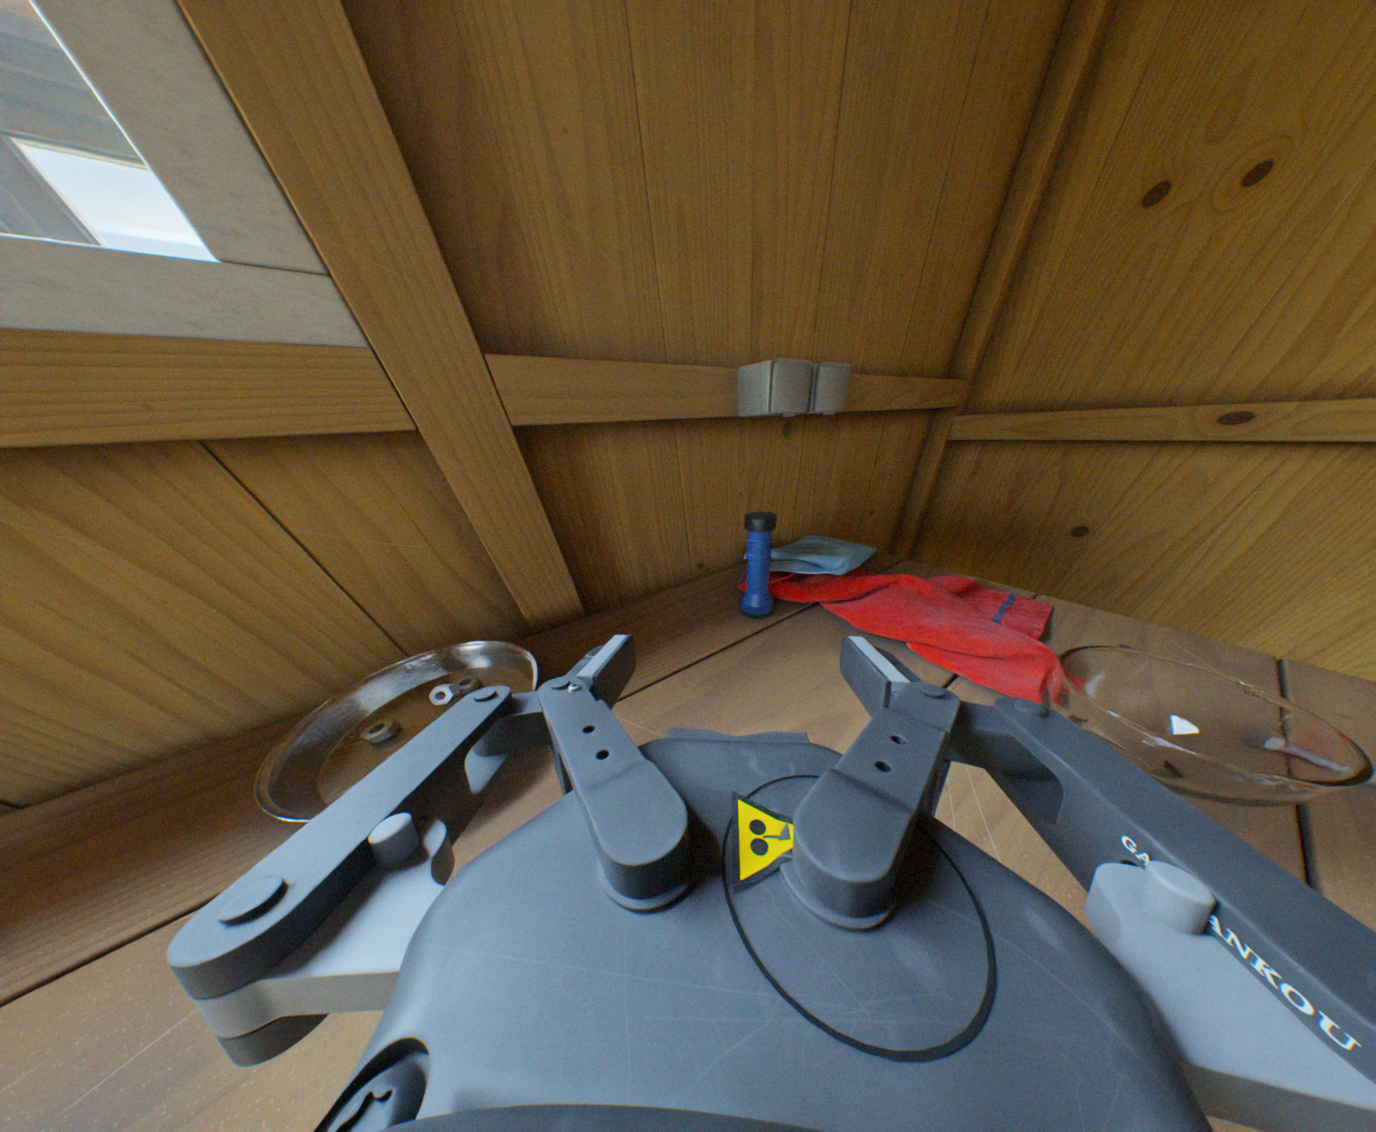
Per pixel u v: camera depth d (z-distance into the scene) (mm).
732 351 375
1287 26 349
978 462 710
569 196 245
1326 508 439
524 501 289
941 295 536
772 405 335
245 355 177
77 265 148
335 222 173
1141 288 477
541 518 304
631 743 63
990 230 531
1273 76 363
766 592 348
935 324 562
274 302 181
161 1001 130
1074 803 58
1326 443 421
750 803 54
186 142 149
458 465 251
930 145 397
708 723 237
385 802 56
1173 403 495
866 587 361
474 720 78
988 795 184
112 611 214
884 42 316
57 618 204
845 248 396
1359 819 165
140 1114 108
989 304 574
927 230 456
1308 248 384
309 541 252
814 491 588
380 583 290
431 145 201
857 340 477
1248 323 428
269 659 270
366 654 308
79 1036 123
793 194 334
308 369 191
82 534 195
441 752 68
